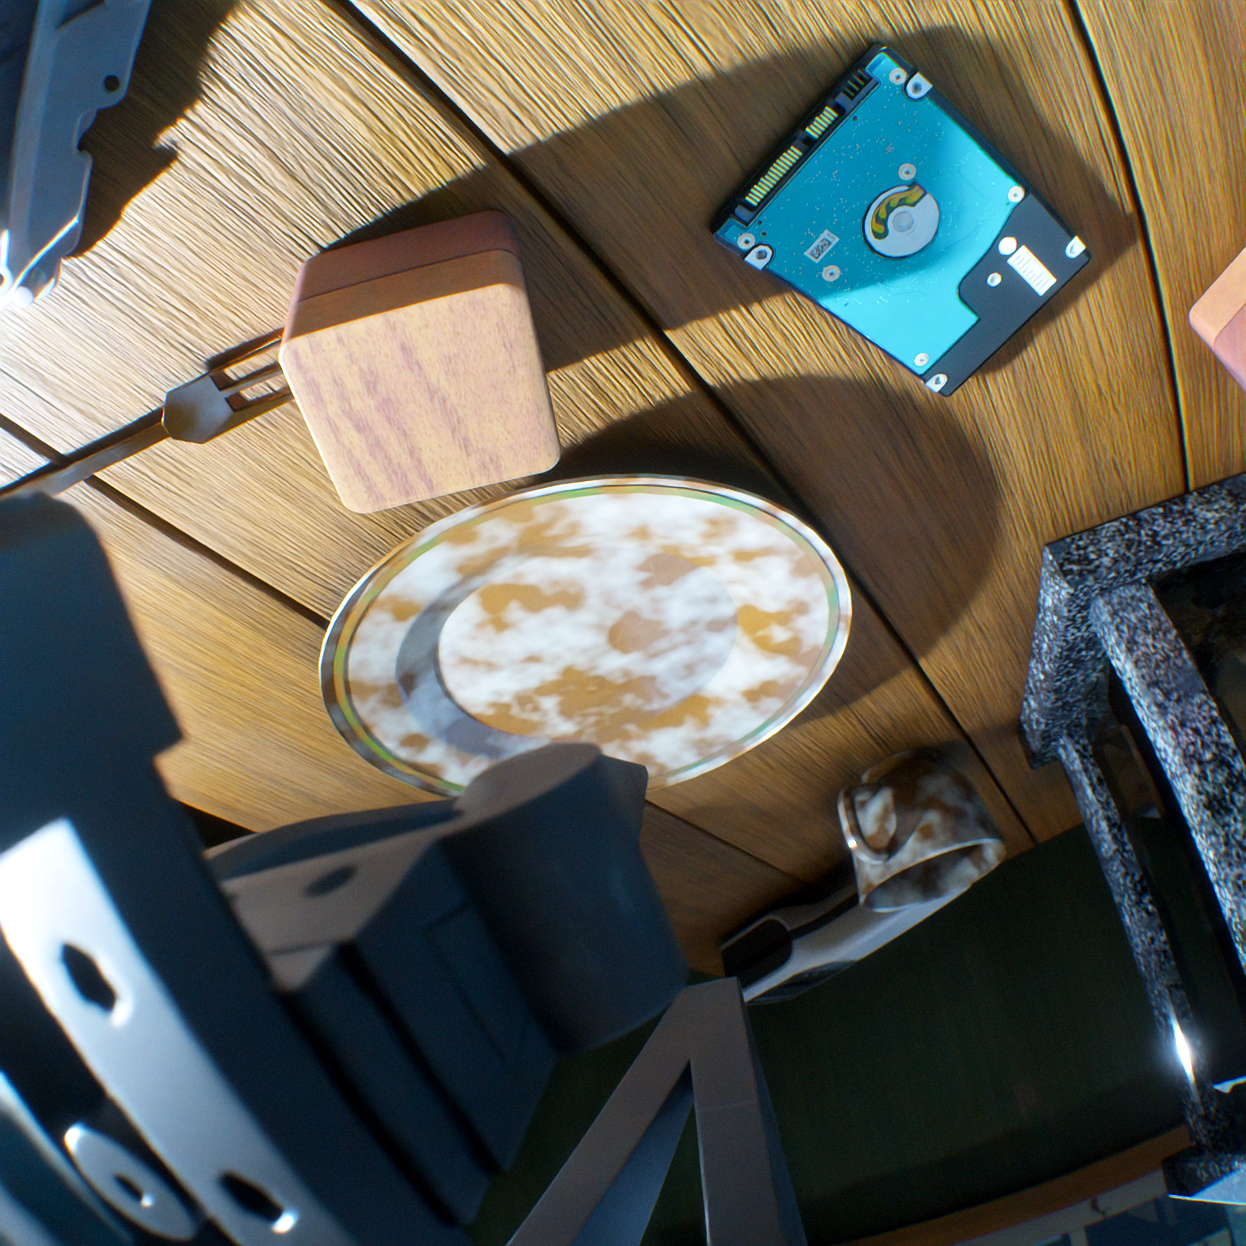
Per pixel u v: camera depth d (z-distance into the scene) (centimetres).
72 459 22.5
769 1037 77.3
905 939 74.3
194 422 22.1
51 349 19.4
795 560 29.5
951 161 19.2
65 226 16.2
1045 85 17.9
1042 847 70.5
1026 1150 58.6
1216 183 20.2
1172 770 28.8
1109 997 60.9
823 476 28.8
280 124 16.6
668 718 37.3
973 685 41.9
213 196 17.6
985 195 20.0
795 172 19.2
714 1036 12.9
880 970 74.3
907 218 20.6
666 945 6.3
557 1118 85.3
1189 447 30.3
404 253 18.7
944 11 16.2
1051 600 34.8
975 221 20.7
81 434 21.9
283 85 15.8
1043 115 18.6
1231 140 18.8
